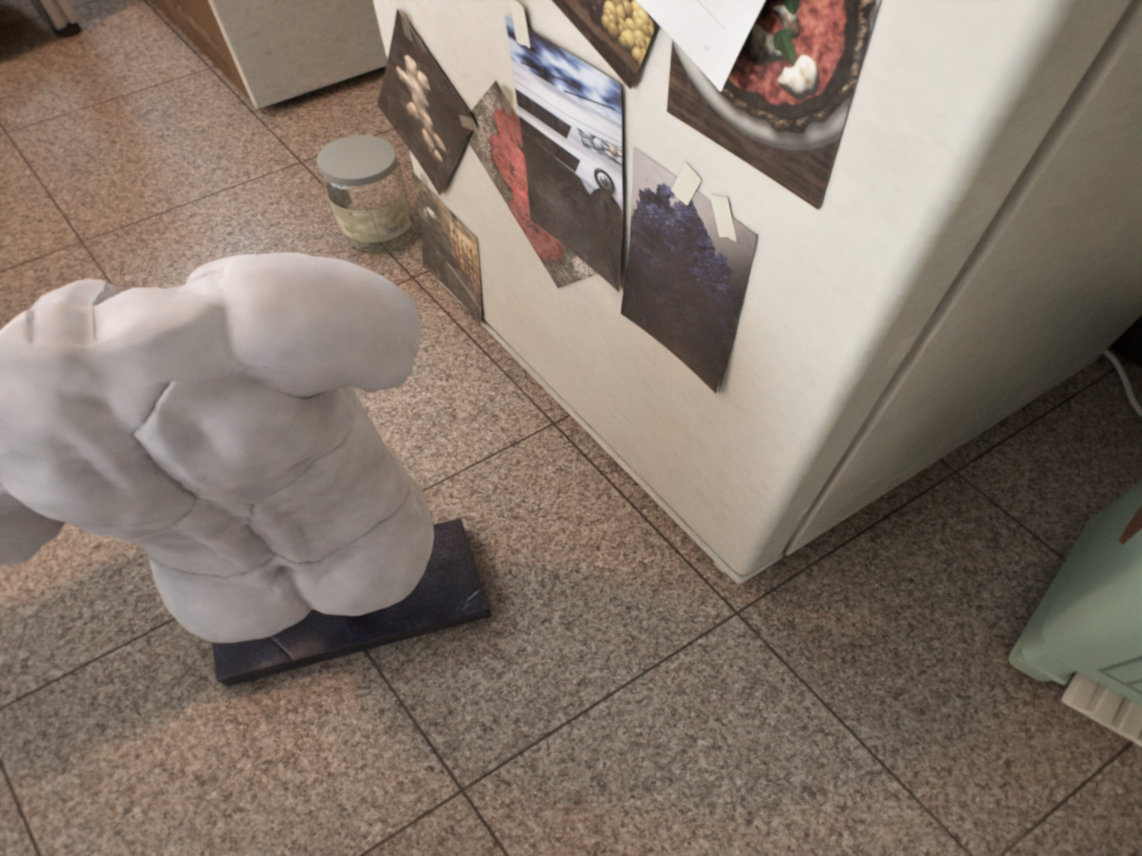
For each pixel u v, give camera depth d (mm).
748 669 825
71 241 1145
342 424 504
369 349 438
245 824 744
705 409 654
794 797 760
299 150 1256
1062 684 787
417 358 1037
